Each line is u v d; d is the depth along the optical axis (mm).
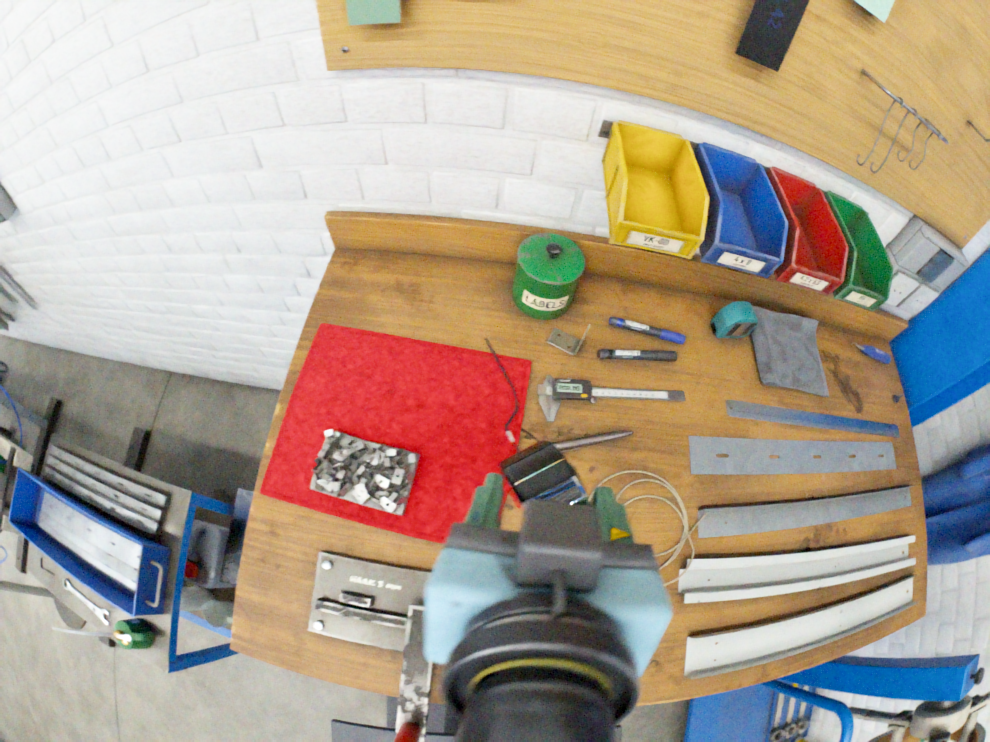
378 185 592
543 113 459
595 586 137
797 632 429
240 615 411
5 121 278
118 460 1278
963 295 469
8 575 831
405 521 492
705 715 899
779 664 407
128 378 1456
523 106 453
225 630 949
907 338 658
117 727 692
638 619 127
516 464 263
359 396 565
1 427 1098
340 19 330
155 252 745
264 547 460
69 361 1454
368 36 355
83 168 481
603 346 633
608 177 475
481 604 133
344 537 479
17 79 216
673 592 468
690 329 662
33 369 1396
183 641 1000
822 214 445
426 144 520
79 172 487
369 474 502
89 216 607
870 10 175
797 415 599
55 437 716
